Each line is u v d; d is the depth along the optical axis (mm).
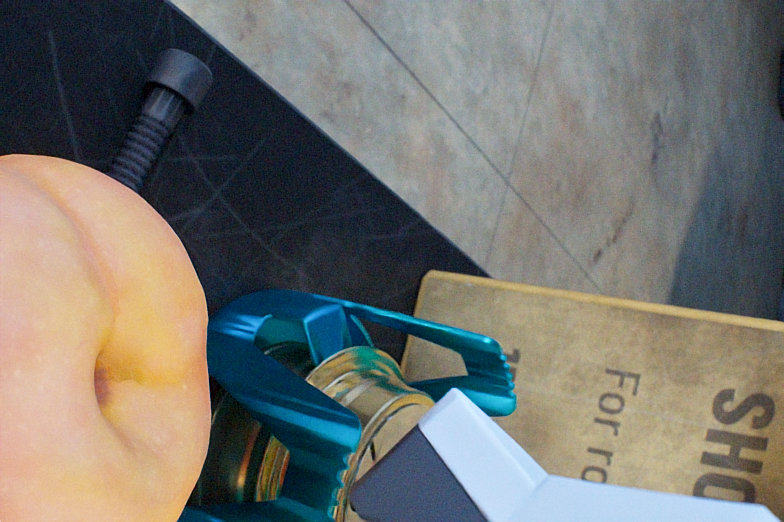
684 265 4743
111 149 199
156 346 129
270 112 248
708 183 5082
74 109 188
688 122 4489
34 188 121
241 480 211
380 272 308
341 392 220
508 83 2536
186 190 223
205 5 1473
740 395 261
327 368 223
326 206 276
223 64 228
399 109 2052
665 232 4283
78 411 108
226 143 234
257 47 1605
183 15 213
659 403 274
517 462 71
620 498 62
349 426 187
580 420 285
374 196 299
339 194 281
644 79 3710
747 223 6570
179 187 221
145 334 127
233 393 204
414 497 75
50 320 106
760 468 251
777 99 7590
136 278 125
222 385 207
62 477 103
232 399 222
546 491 67
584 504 64
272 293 242
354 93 1890
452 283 324
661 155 4067
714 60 4960
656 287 4253
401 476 77
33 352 103
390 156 2043
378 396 220
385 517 75
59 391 105
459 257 357
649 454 270
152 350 129
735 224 6075
